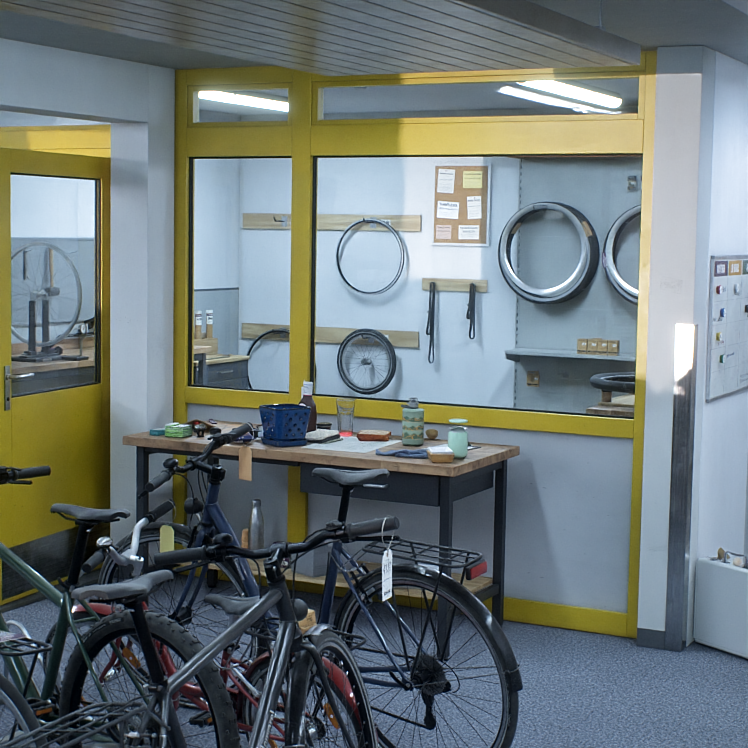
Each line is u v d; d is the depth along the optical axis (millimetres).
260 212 11809
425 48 4502
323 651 4226
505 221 10882
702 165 6140
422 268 11210
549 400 10794
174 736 3215
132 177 7215
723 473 6749
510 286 10690
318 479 6284
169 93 7291
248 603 4452
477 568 4448
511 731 4485
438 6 3659
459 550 4569
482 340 11034
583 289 10543
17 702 3501
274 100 9960
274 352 11847
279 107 10053
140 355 7272
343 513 4743
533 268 10774
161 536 4971
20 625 5384
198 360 10501
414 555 4555
